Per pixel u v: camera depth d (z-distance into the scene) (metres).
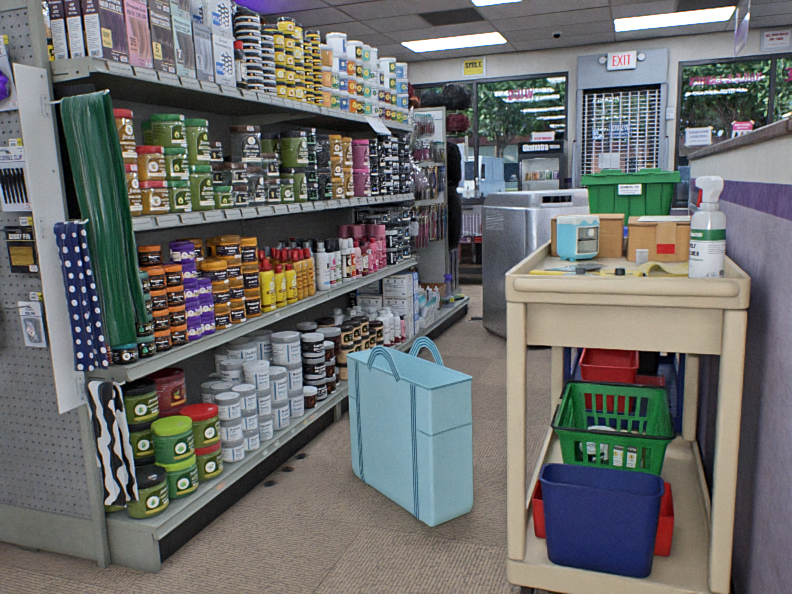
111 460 1.735
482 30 7.253
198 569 1.838
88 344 1.617
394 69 3.558
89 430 1.783
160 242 2.428
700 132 8.038
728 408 1.297
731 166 1.778
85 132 1.560
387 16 6.512
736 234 1.654
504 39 7.753
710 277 1.301
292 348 2.538
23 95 1.553
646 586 1.415
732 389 1.289
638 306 1.364
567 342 1.428
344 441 2.715
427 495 1.999
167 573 1.824
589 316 1.402
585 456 1.825
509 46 8.186
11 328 1.812
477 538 1.950
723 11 6.748
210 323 2.085
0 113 1.686
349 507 2.161
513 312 1.410
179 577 1.803
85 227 1.632
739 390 1.285
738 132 7.900
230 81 2.133
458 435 2.016
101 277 1.609
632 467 1.791
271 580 1.776
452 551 1.886
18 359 1.824
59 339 1.672
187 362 2.596
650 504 1.443
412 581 1.751
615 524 1.482
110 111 1.562
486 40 7.785
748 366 1.429
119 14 1.670
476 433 2.755
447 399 1.970
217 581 1.779
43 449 1.855
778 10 6.788
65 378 1.693
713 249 1.291
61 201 1.665
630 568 1.497
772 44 7.542
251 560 1.874
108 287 1.611
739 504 1.488
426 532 1.992
